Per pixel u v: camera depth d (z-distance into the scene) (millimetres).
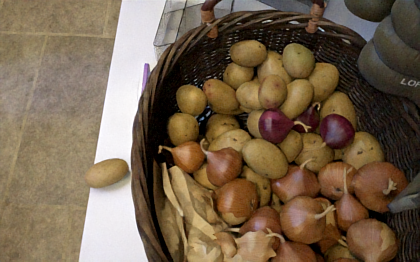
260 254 540
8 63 1426
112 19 1520
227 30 674
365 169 607
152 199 608
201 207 620
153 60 875
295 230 552
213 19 645
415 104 552
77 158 1282
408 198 442
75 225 1193
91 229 719
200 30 640
